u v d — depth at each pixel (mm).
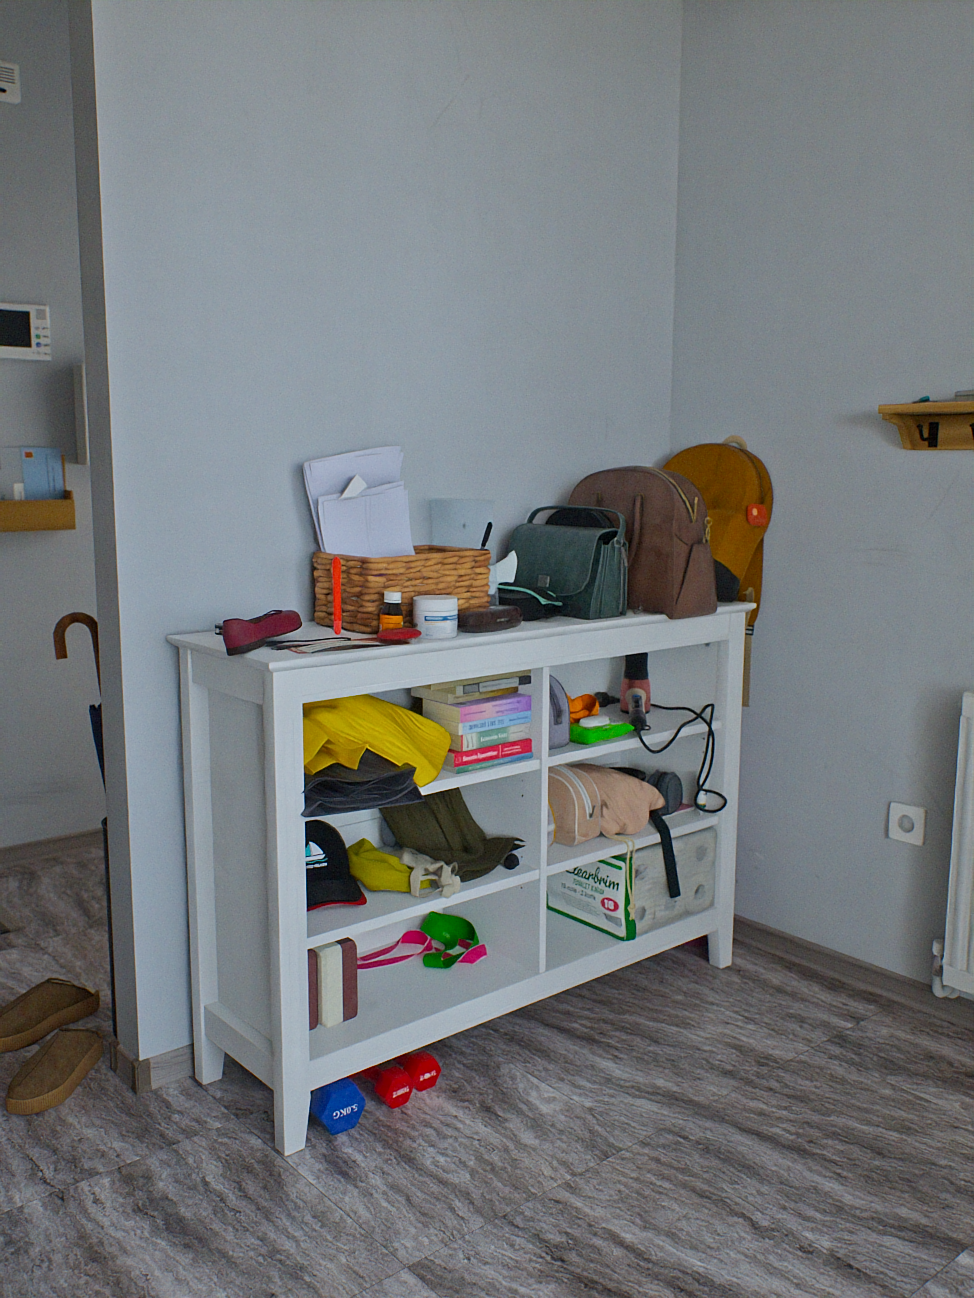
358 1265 1716
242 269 2116
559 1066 2281
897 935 2559
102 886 3225
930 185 2334
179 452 2082
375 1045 2078
